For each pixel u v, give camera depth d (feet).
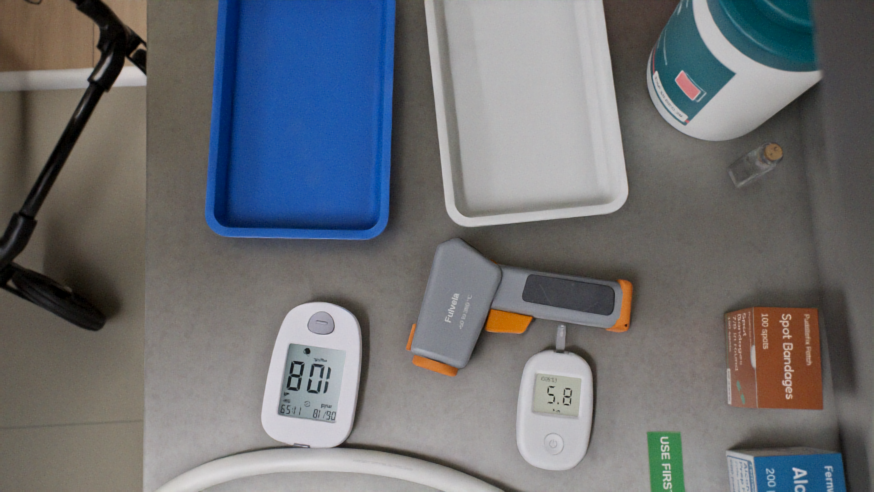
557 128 2.197
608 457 2.074
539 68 2.224
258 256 2.157
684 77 1.960
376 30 2.241
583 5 2.236
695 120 2.093
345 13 2.250
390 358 2.114
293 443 2.020
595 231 2.166
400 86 2.231
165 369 2.111
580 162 2.182
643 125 2.212
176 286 2.145
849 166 0.374
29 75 5.256
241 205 2.165
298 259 2.155
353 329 2.063
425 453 2.076
